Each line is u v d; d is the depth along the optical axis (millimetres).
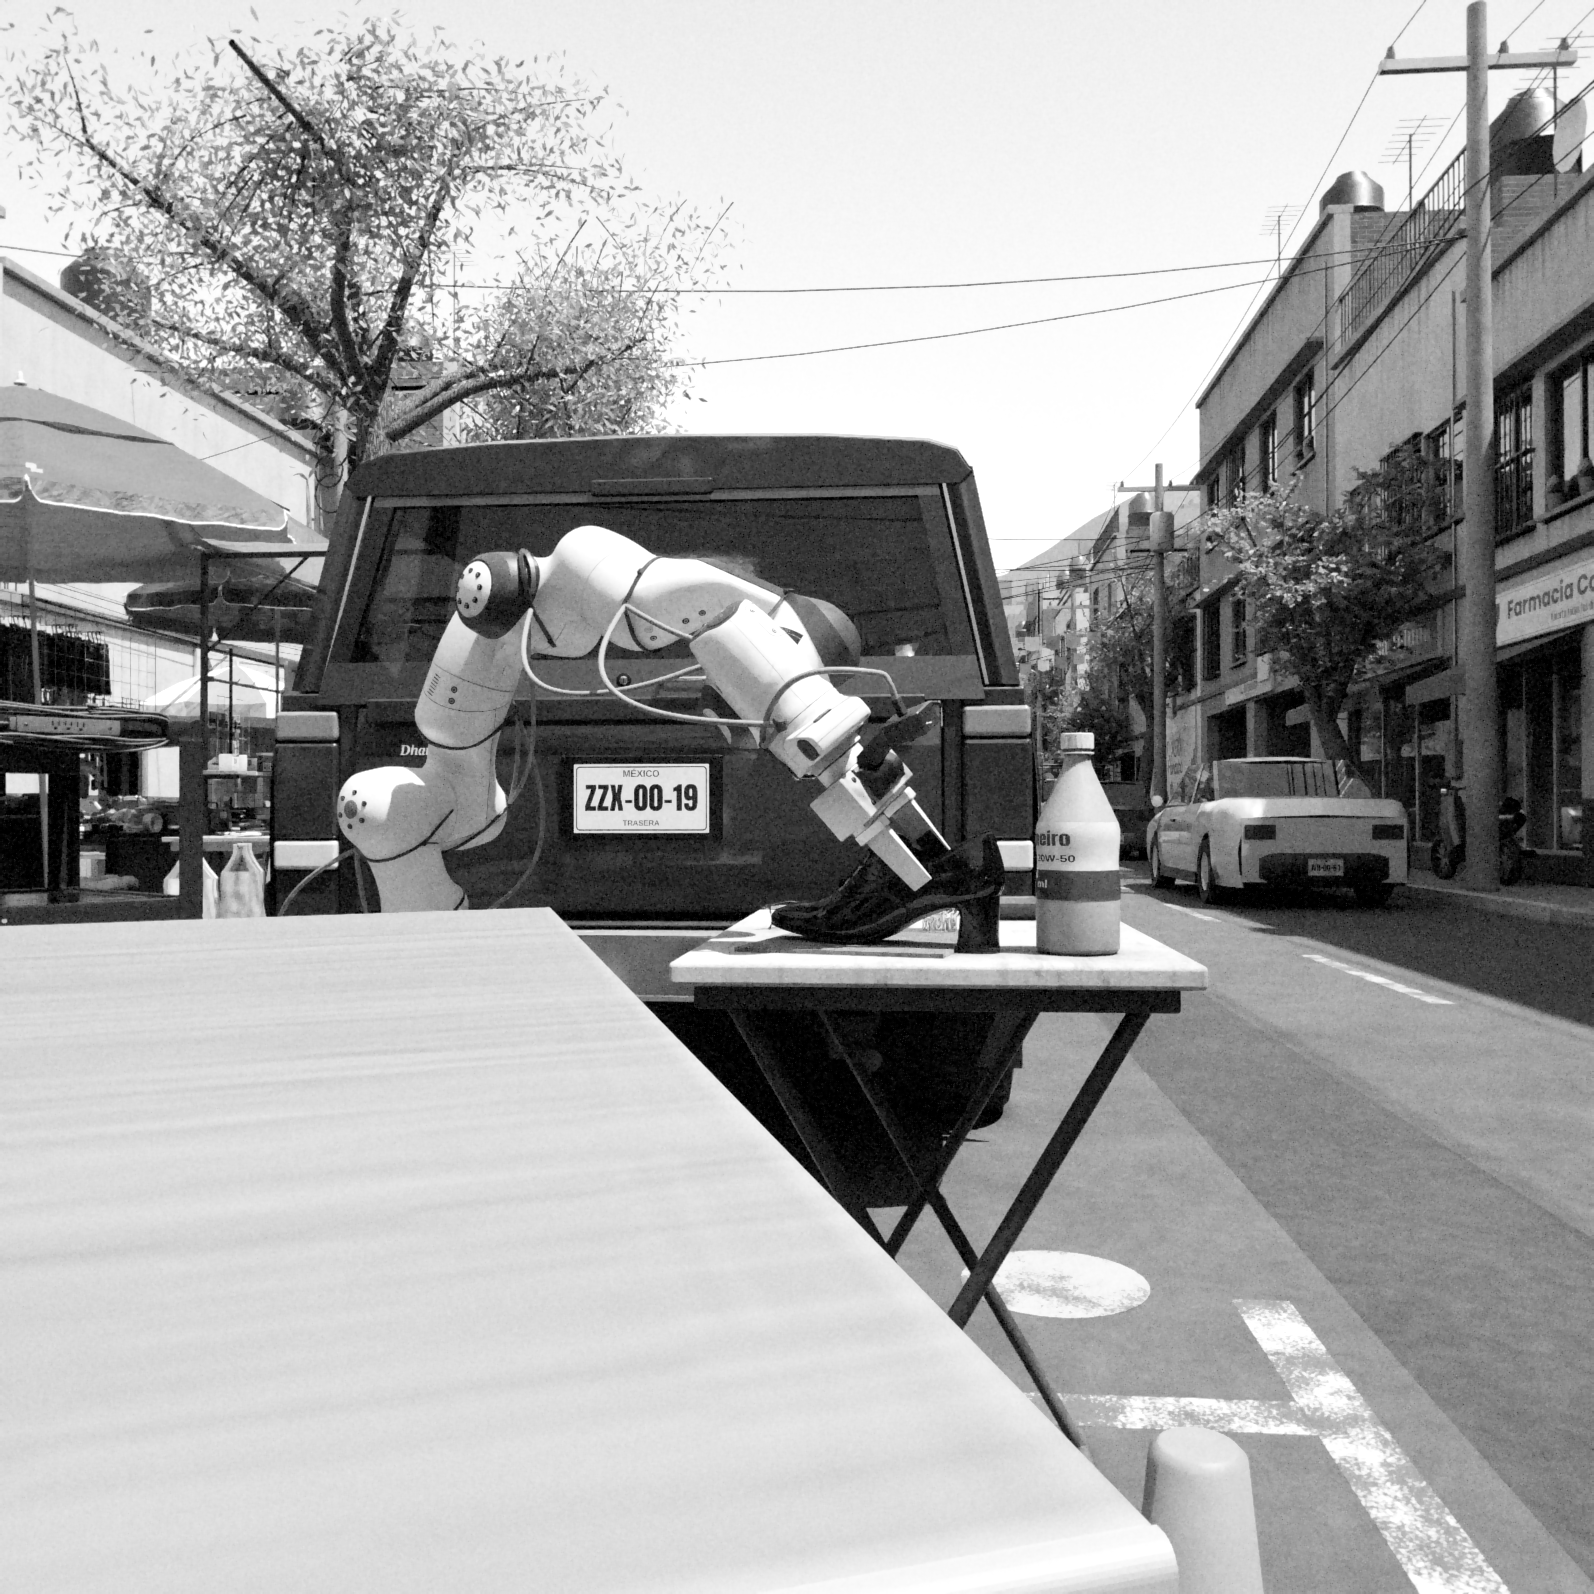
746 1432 75
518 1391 80
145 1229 113
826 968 1163
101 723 2635
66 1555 63
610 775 2846
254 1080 177
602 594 1457
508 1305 95
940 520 2889
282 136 7377
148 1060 193
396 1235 111
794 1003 1185
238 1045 205
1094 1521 65
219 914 5553
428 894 1668
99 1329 91
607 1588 60
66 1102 165
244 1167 133
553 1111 156
